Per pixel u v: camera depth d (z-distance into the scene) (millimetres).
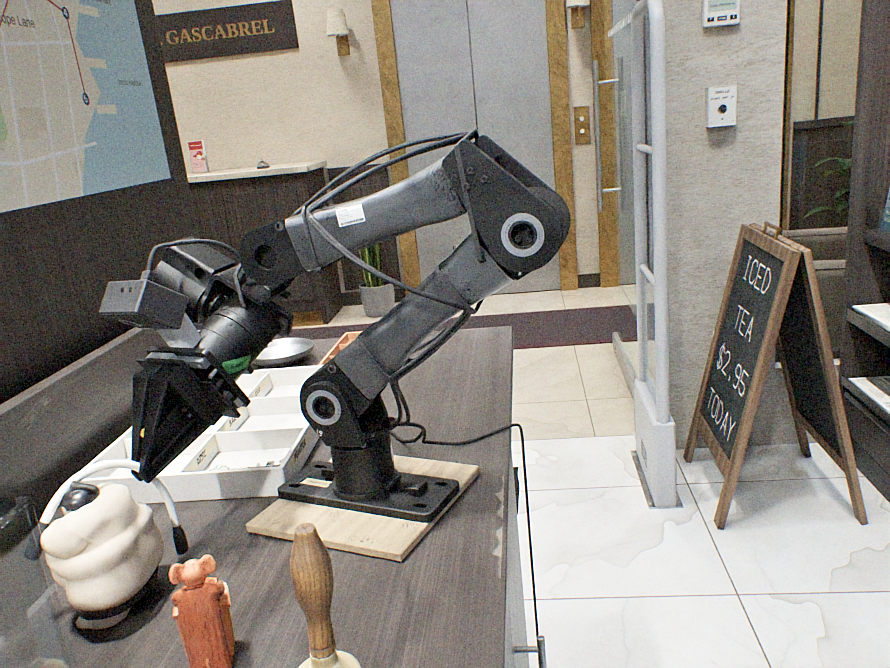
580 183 5209
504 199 637
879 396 2385
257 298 748
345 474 775
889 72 2280
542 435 3086
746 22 2394
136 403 711
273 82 5197
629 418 3162
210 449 948
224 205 4976
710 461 2731
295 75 5169
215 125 5321
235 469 847
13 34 935
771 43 2406
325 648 479
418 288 709
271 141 5318
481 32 4955
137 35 1240
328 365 747
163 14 5116
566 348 4136
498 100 5072
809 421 2512
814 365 2263
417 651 582
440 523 759
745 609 1951
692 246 2617
